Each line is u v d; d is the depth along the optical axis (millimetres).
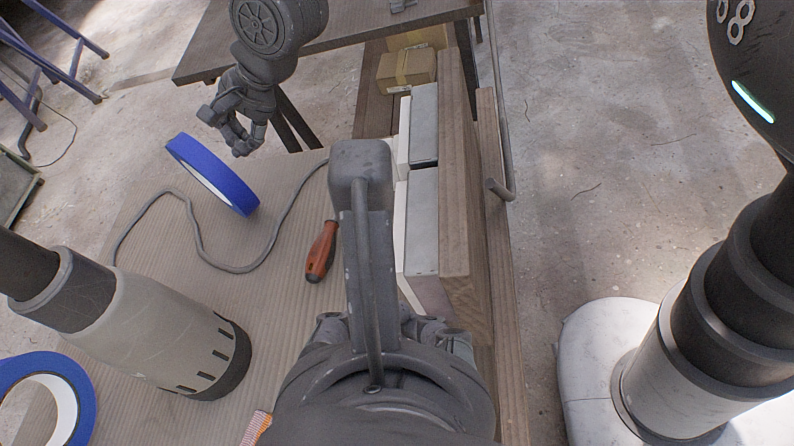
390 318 99
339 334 143
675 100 1427
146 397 460
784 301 328
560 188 1370
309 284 480
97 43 3062
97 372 496
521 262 1273
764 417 718
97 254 1824
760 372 419
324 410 59
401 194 312
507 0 1977
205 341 386
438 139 297
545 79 1643
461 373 109
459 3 653
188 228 583
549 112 1550
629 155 1365
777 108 176
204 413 431
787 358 382
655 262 1165
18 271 267
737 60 189
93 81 2743
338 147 95
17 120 2757
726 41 194
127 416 454
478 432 98
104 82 2689
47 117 2649
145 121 2296
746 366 419
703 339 441
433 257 270
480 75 1755
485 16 1958
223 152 1957
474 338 323
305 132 1102
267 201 568
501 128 490
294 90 2061
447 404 96
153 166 2053
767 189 1185
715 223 1176
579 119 1496
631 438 755
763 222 333
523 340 1153
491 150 444
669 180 1281
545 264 1249
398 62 1430
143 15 3096
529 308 1194
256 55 355
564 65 1655
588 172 1373
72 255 297
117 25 3137
